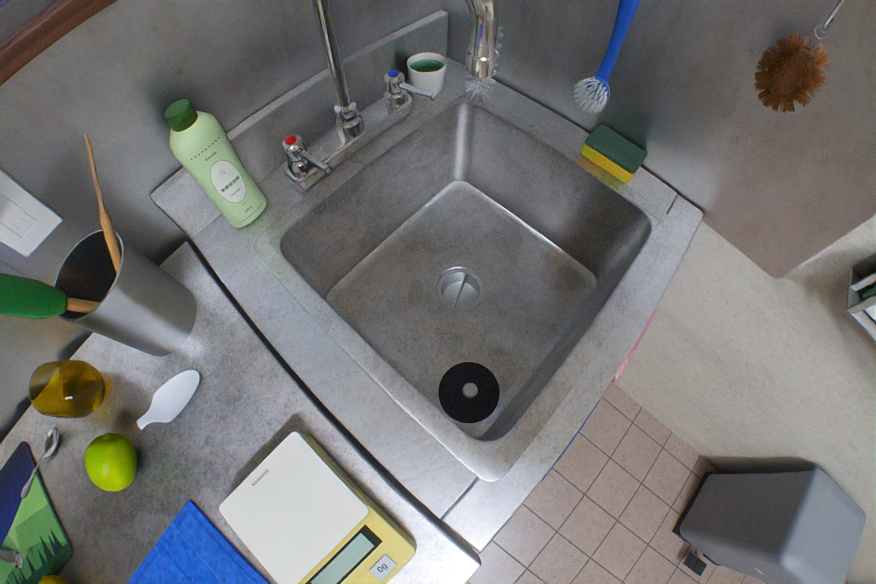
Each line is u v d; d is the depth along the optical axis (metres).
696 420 0.943
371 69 0.552
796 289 0.461
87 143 0.221
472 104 0.608
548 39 0.504
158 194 0.400
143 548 0.305
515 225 0.757
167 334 0.384
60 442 0.348
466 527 0.338
